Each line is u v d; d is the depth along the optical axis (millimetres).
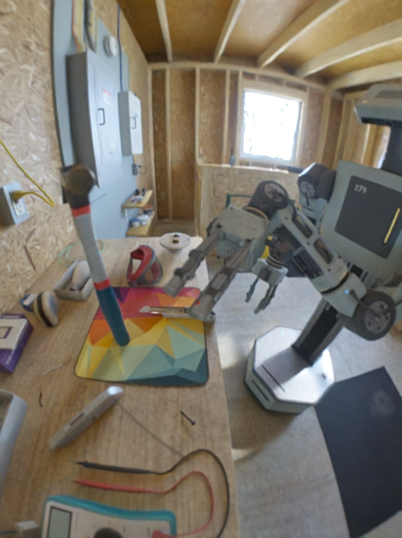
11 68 250
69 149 631
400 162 284
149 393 287
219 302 1665
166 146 2520
